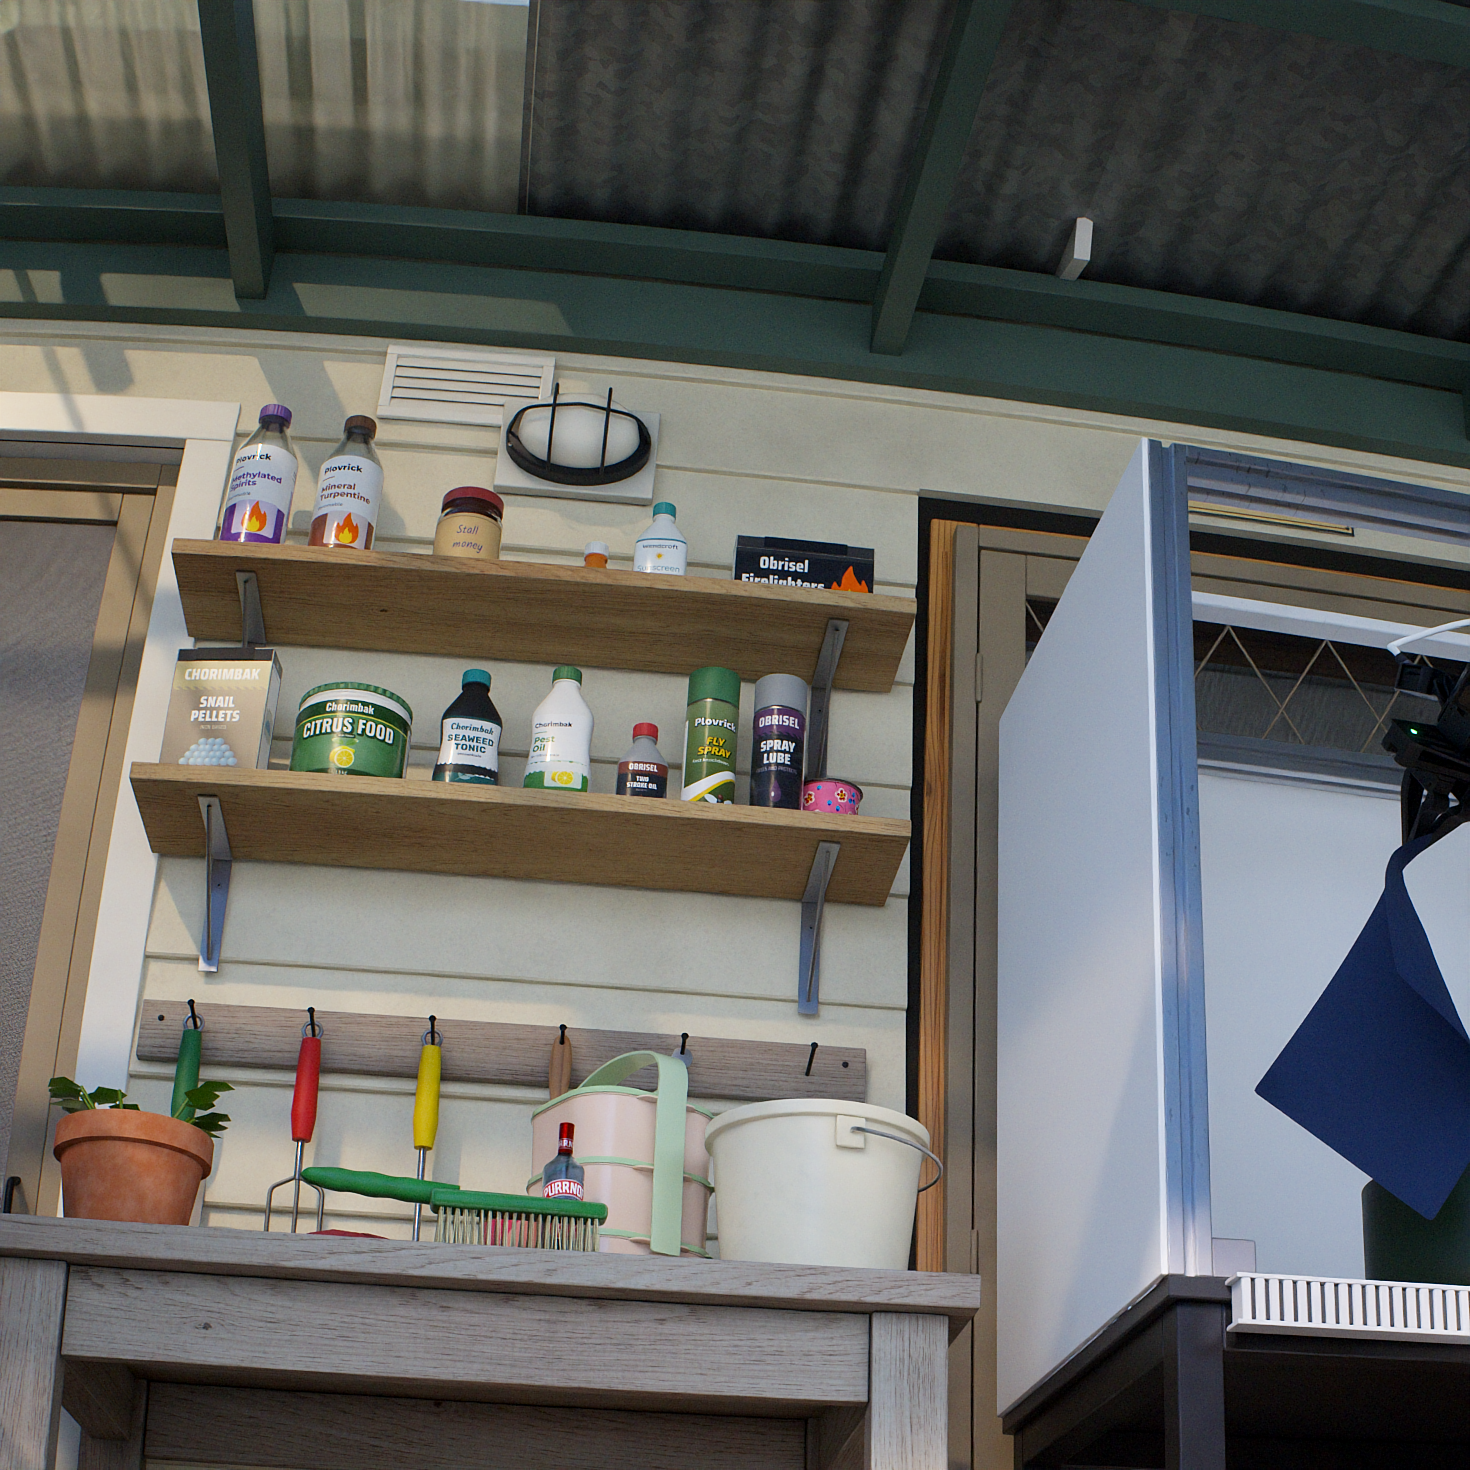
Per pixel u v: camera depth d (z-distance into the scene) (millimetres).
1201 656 3006
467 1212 2026
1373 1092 2059
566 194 2861
